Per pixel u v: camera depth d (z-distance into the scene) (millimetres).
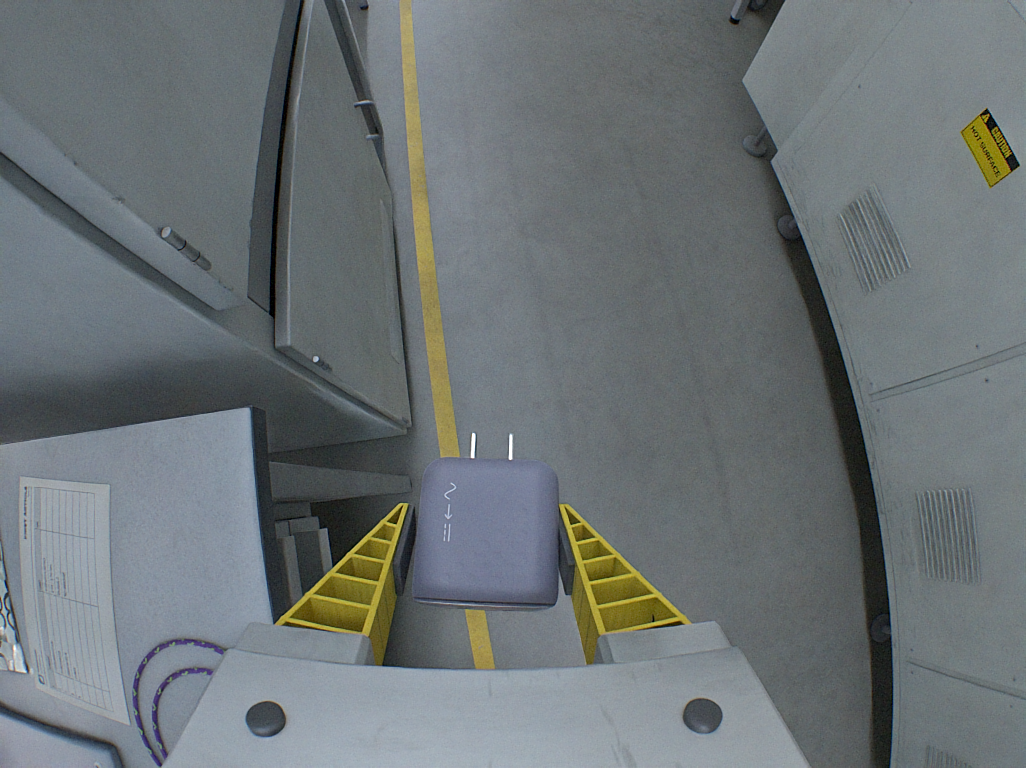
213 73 290
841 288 1069
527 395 1250
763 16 1724
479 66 1550
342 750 50
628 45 1606
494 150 1447
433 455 1205
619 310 1316
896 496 932
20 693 244
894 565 934
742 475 1206
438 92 1512
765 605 1114
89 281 230
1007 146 504
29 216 159
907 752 756
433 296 1313
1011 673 510
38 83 123
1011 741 443
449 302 1310
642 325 1306
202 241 280
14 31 99
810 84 1042
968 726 582
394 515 140
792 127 1175
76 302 247
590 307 1316
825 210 1069
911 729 767
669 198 1418
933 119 656
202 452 318
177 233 241
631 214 1397
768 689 1050
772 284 1353
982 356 660
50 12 117
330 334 590
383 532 134
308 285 527
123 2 170
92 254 207
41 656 259
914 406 863
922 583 826
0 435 518
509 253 1352
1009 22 393
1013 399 590
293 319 468
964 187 631
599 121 1491
